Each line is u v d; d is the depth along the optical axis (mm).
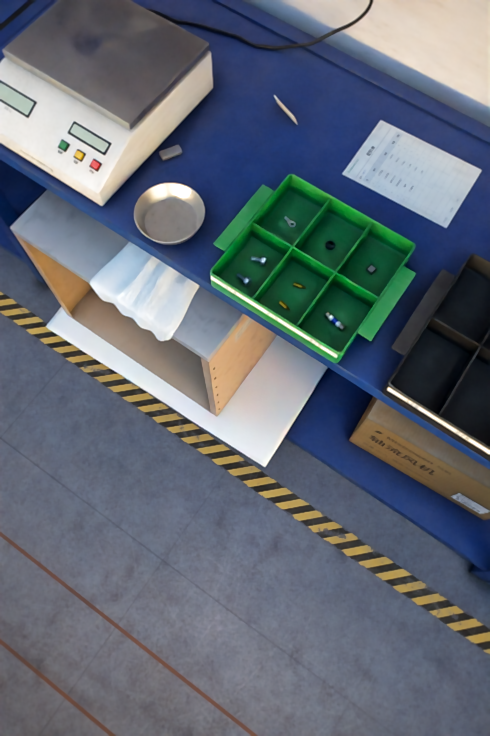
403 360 865
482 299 948
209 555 1474
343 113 1083
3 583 1443
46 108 981
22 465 1545
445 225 999
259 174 1032
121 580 1450
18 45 988
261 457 1430
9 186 1707
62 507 1509
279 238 939
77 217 1168
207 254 974
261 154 1047
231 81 1105
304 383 1487
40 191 1478
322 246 978
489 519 1399
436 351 915
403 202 1014
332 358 894
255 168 1036
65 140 973
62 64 975
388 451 1357
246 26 1155
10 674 1374
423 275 967
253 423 1451
